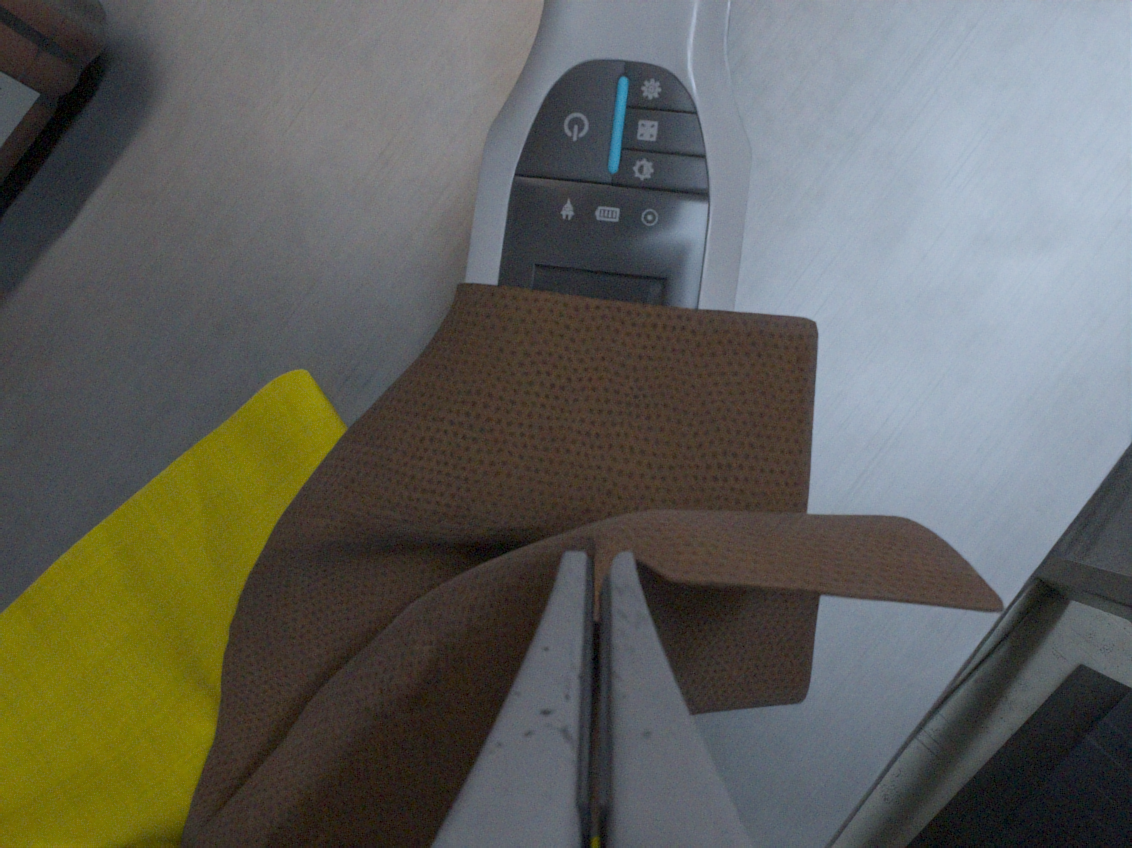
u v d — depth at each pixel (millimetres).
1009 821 873
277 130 290
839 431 275
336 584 260
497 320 225
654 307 222
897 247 275
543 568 166
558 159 225
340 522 238
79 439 293
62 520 293
